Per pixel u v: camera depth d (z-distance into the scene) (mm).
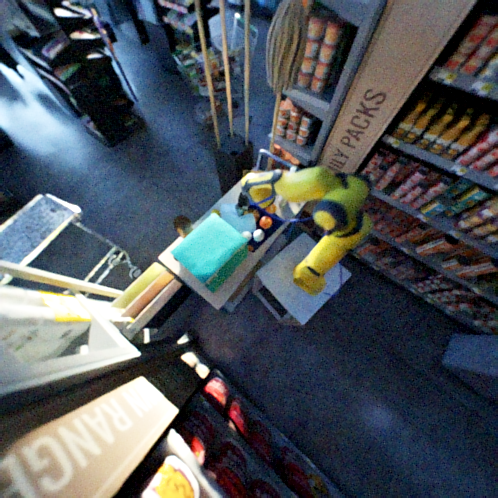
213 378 1404
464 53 711
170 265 1059
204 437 824
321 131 1173
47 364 451
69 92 2266
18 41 2061
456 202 1113
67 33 1813
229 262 849
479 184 1021
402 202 1239
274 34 707
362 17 745
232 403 1232
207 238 852
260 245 1109
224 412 1274
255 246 1106
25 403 404
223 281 990
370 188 537
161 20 2916
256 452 1011
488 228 1055
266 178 687
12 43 2101
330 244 663
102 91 2260
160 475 534
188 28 2618
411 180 1111
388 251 1705
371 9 714
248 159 1588
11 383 367
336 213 492
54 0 1673
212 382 1307
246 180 781
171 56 3253
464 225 1114
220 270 820
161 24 2895
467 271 1317
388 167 1229
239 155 1441
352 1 731
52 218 1131
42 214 1143
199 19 863
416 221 1373
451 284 1437
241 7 4848
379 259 1754
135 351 776
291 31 685
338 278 1122
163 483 517
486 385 1372
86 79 2117
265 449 1063
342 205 496
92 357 575
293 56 741
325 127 1140
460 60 729
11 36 2012
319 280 1024
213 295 989
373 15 722
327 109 1064
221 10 919
